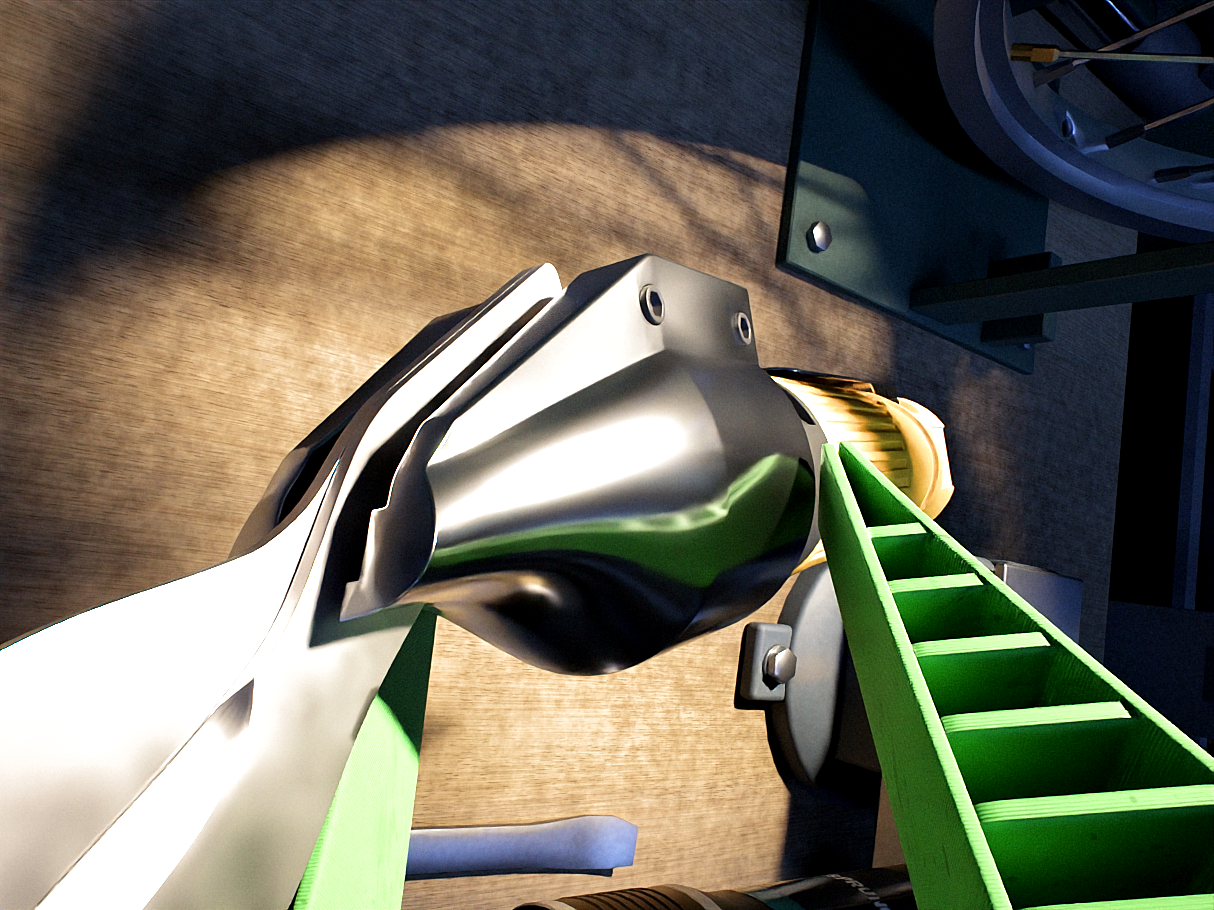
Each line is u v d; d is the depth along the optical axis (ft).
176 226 1.038
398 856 0.355
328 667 0.270
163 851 0.221
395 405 0.312
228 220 1.072
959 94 1.520
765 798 1.619
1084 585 2.330
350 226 1.162
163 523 1.029
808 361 1.691
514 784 1.306
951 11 1.312
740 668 1.582
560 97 1.357
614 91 1.418
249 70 1.087
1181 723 2.227
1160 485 3.658
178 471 1.039
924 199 1.868
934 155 1.890
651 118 1.463
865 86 1.753
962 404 1.997
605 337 0.348
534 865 1.303
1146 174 1.833
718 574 0.368
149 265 1.021
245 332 1.083
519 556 0.292
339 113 1.153
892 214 1.803
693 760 1.515
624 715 1.428
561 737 1.356
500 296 0.382
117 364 1.002
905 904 0.988
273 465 1.103
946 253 1.915
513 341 0.337
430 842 1.201
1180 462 3.026
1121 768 0.311
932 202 1.885
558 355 0.327
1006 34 1.449
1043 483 2.207
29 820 0.203
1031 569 1.499
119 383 1.003
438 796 1.234
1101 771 0.314
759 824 1.610
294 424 1.118
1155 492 3.649
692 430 0.353
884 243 1.787
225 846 0.233
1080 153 1.752
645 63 1.456
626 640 0.367
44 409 0.960
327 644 0.271
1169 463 3.815
